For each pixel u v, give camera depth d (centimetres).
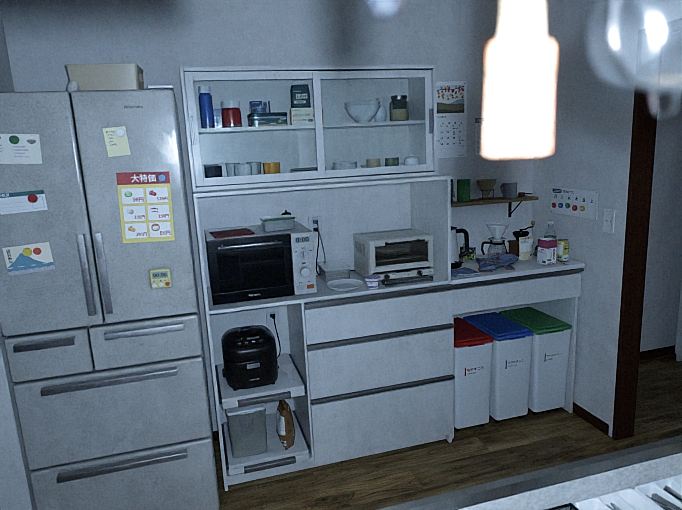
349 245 288.4
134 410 202.8
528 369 286.7
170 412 206.9
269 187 232.1
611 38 26.6
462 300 264.2
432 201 266.5
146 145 186.3
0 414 191.2
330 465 262.6
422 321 256.6
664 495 128.2
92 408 198.2
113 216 187.6
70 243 185.4
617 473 128.5
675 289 363.1
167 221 193.0
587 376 287.5
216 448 282.8
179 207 193.3
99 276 190.3
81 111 178.6
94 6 235.6
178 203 193.0
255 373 243.2
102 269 186.8
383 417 260.7
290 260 237.0
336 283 259.6
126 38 241.5
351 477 252.2
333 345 243.9
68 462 199.6
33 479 197.1
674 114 335.1
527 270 270.7
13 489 197.4
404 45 278.1
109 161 183.9
